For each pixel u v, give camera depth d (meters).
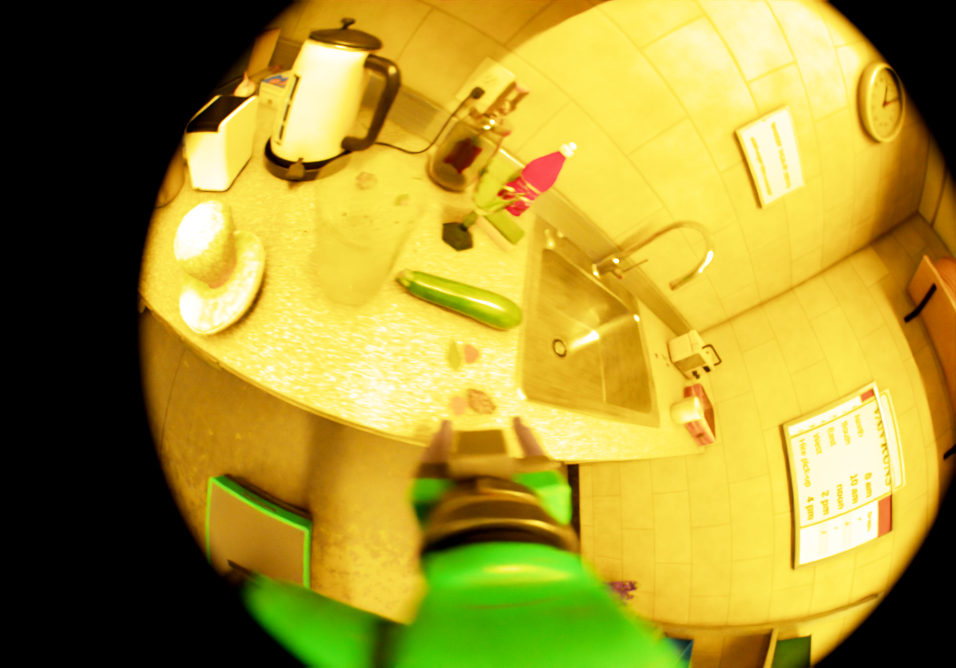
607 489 1.252
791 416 0.733
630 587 0.758
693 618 0.520
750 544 0.594
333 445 0.665
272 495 0.359
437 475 0.112
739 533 0.660
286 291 0.174
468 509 0.071
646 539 0.946
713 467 0.910
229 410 0.335
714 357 1.131
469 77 0.336
